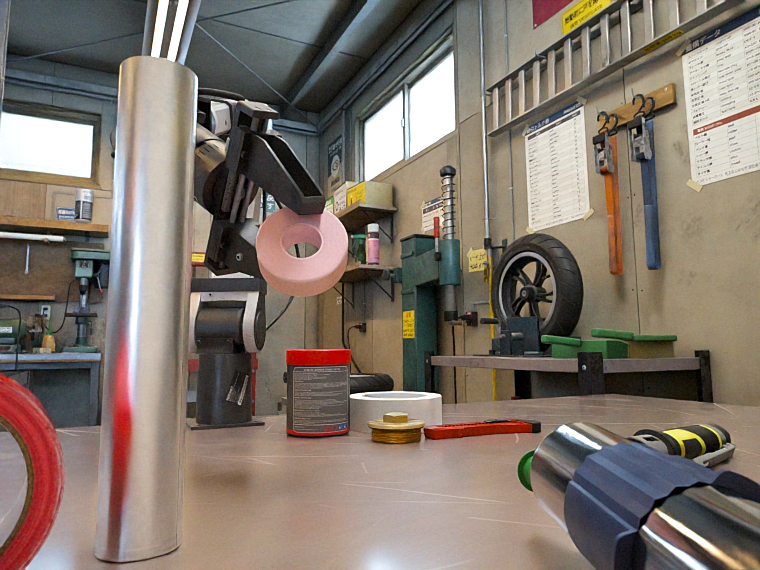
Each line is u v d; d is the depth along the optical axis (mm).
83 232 3398
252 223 473
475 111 2454
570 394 1874
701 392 1455
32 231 3359
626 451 210
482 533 287
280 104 4208
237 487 385
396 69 3181
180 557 257
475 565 246
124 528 253
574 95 1922
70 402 3386
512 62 2237
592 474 208
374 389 2278
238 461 473
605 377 1746
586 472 212
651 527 164
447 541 276
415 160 2929
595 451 222
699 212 1491
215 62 3581
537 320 1730
